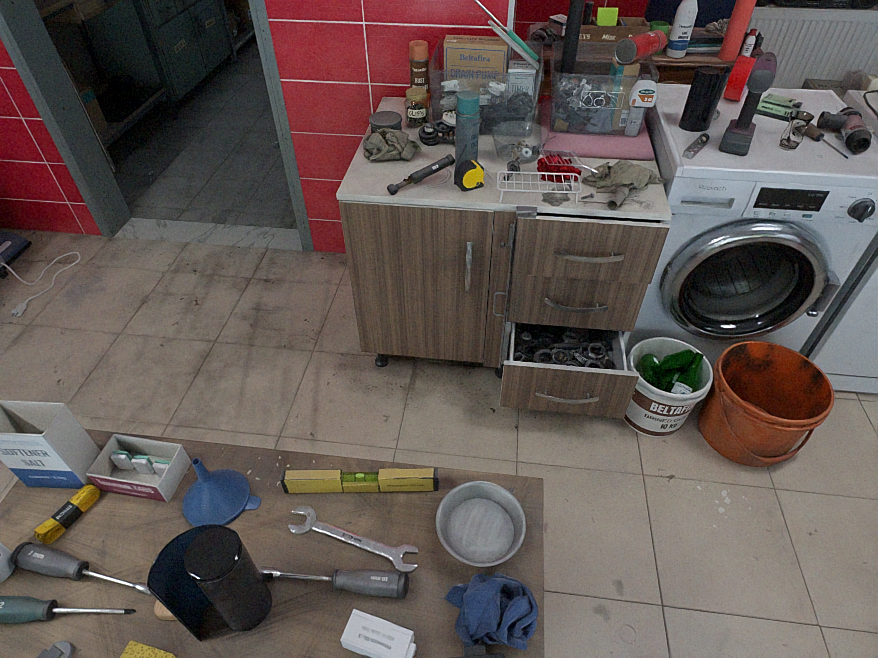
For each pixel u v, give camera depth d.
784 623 1.485
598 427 1.933
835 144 1.598
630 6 3.093
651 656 1.432
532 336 1.990
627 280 1.610
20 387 2.078
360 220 1.608
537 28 2.416
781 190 1.515
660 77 2.221
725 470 1.811
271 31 1.983
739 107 1.778
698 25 2.844
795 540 1.645
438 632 0.738
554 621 1.493
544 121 1.829
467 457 1.852
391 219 1.593
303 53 2.022
